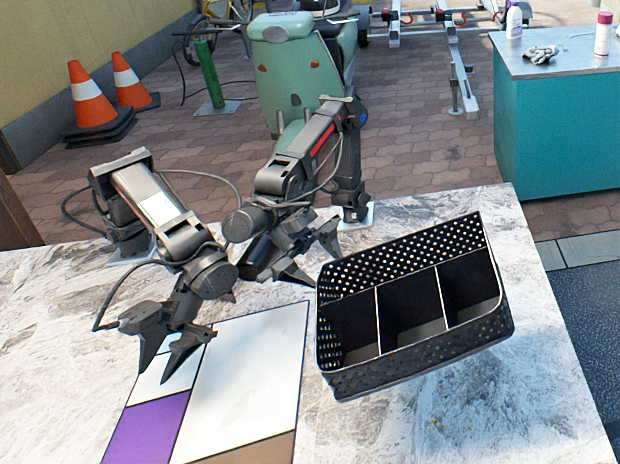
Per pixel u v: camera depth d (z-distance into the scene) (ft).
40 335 2.826
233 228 2.405
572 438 2.283
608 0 15.594
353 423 2.355
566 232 6.212
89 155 8.050
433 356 2.071
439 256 2.640
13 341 2.790
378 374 2.038
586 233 6.191
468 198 4.013
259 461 2.198
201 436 2.299
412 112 9.453
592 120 6.136
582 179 6.549
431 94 10.238
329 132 3.102
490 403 2.439
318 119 3.111
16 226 4.463
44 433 2.322
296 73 6.550
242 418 2.375
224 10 16.996
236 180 7.349
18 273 3.277
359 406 2.431
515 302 3.022
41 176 7.484
